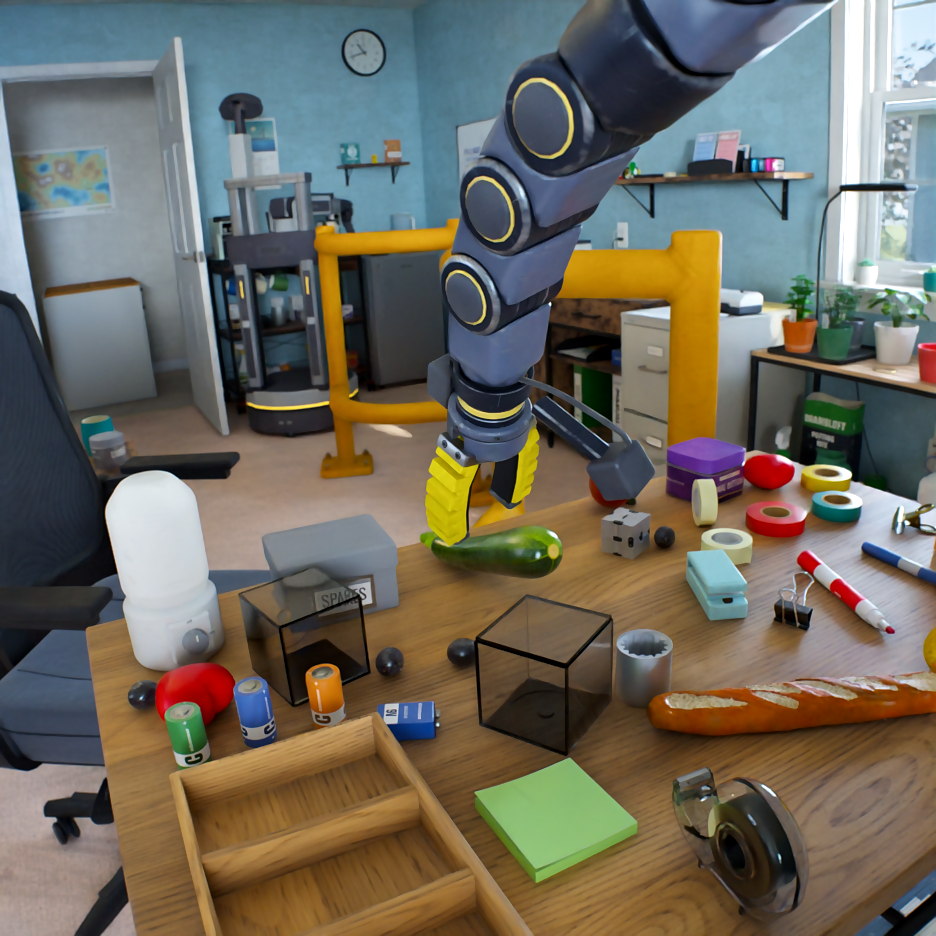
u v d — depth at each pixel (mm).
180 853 471
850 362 2296
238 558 2677
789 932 392
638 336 2743
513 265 355
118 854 1388
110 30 4113
